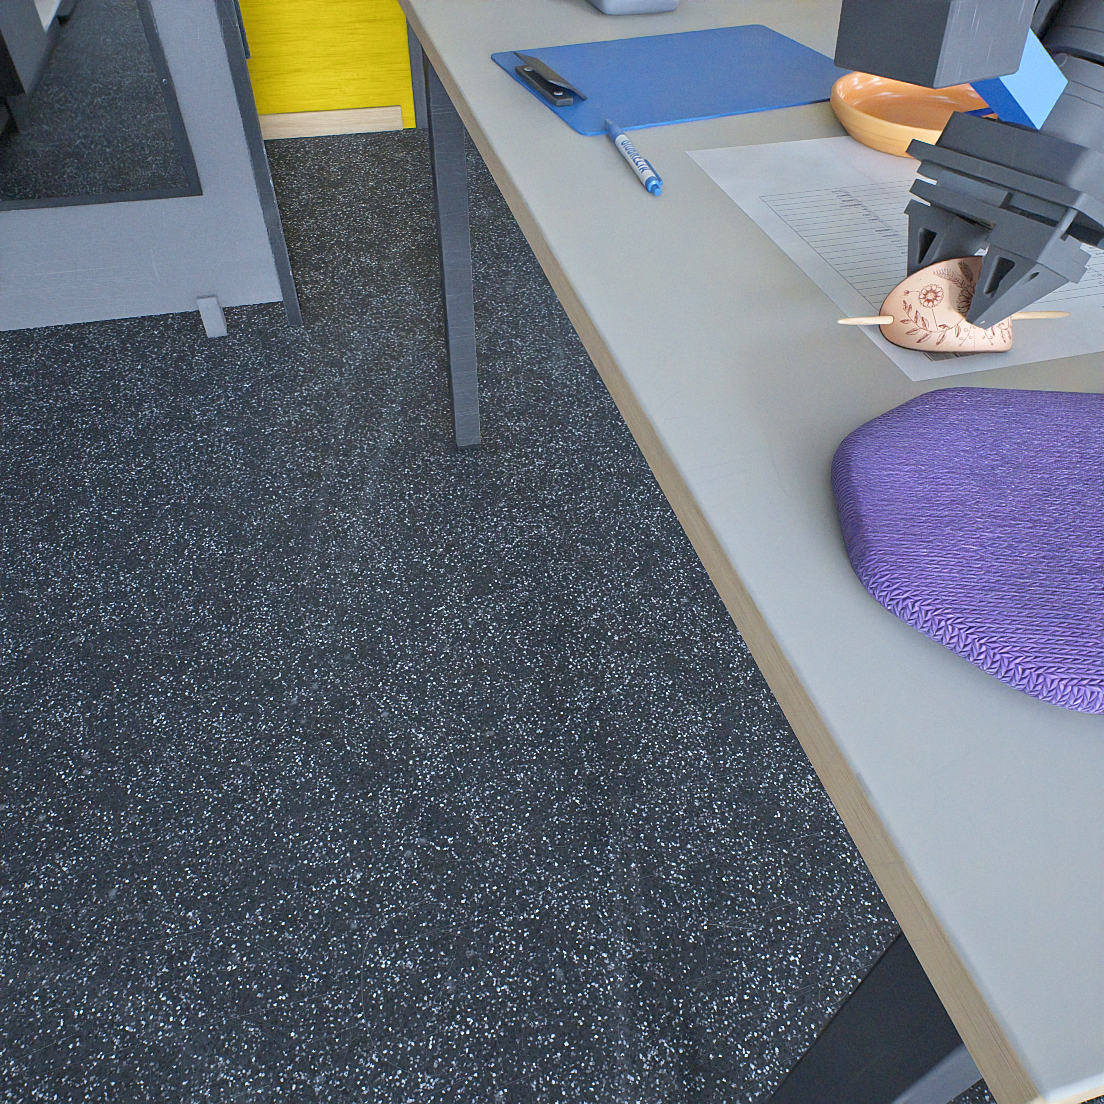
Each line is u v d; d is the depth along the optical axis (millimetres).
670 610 1328
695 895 1016
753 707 1204
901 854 281
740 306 525
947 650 340
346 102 2630
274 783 1108
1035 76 399
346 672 1233
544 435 1631
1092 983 253
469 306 1389
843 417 447
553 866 1037
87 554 1388
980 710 320
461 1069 885
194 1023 911
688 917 998
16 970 946
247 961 955
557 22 950
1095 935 263
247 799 1092
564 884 1022
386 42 2547
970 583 341
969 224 477
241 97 1556
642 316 515
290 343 1838
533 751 1148
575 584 1362
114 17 1419
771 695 1219
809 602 356
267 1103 862
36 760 1126
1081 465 393
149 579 1353
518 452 1594
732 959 966
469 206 2333
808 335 503
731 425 440
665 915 999
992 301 445
